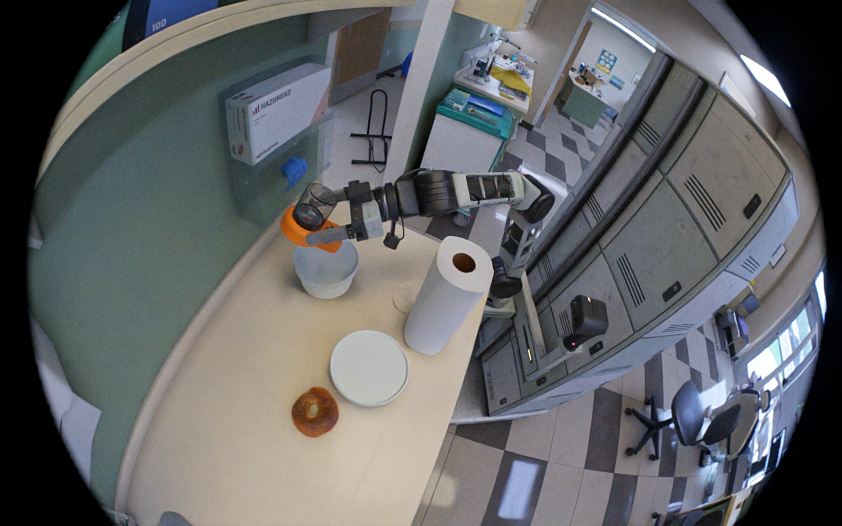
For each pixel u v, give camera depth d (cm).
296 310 66.8
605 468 142.4
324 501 44.2
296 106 48.8
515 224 82.7
